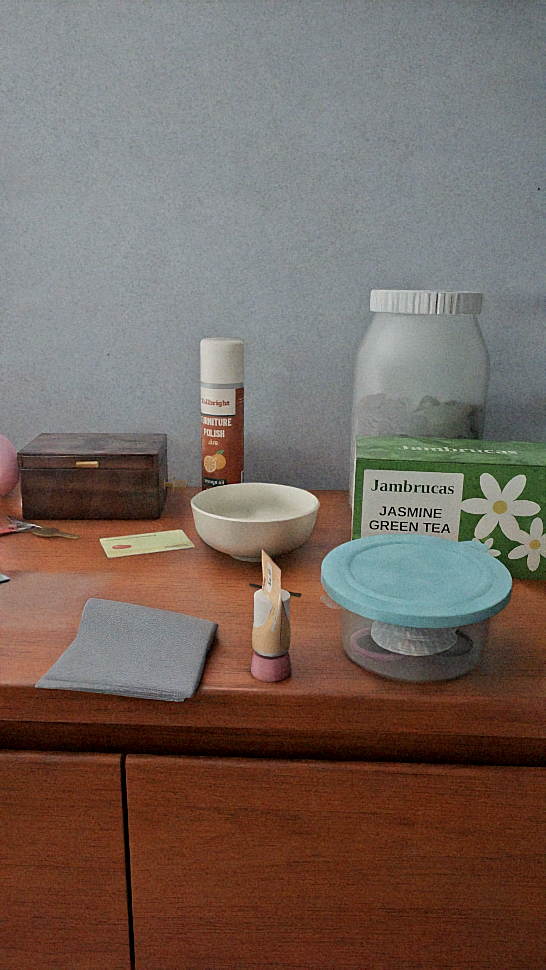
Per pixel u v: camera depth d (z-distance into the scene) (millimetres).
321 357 910
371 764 495
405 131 836
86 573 651
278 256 878
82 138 847
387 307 746
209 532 659
